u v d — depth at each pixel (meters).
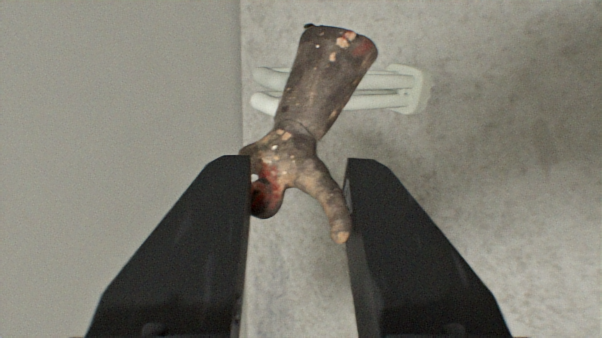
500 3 0.263
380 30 0.334
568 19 0.237
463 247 0.308
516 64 0.262
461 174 0.300
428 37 0.304
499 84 0.271
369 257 0.114
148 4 0.406
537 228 0.267
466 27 0.282
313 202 0.426
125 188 0.422
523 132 0.265
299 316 0.473
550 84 0.249
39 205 0.369
